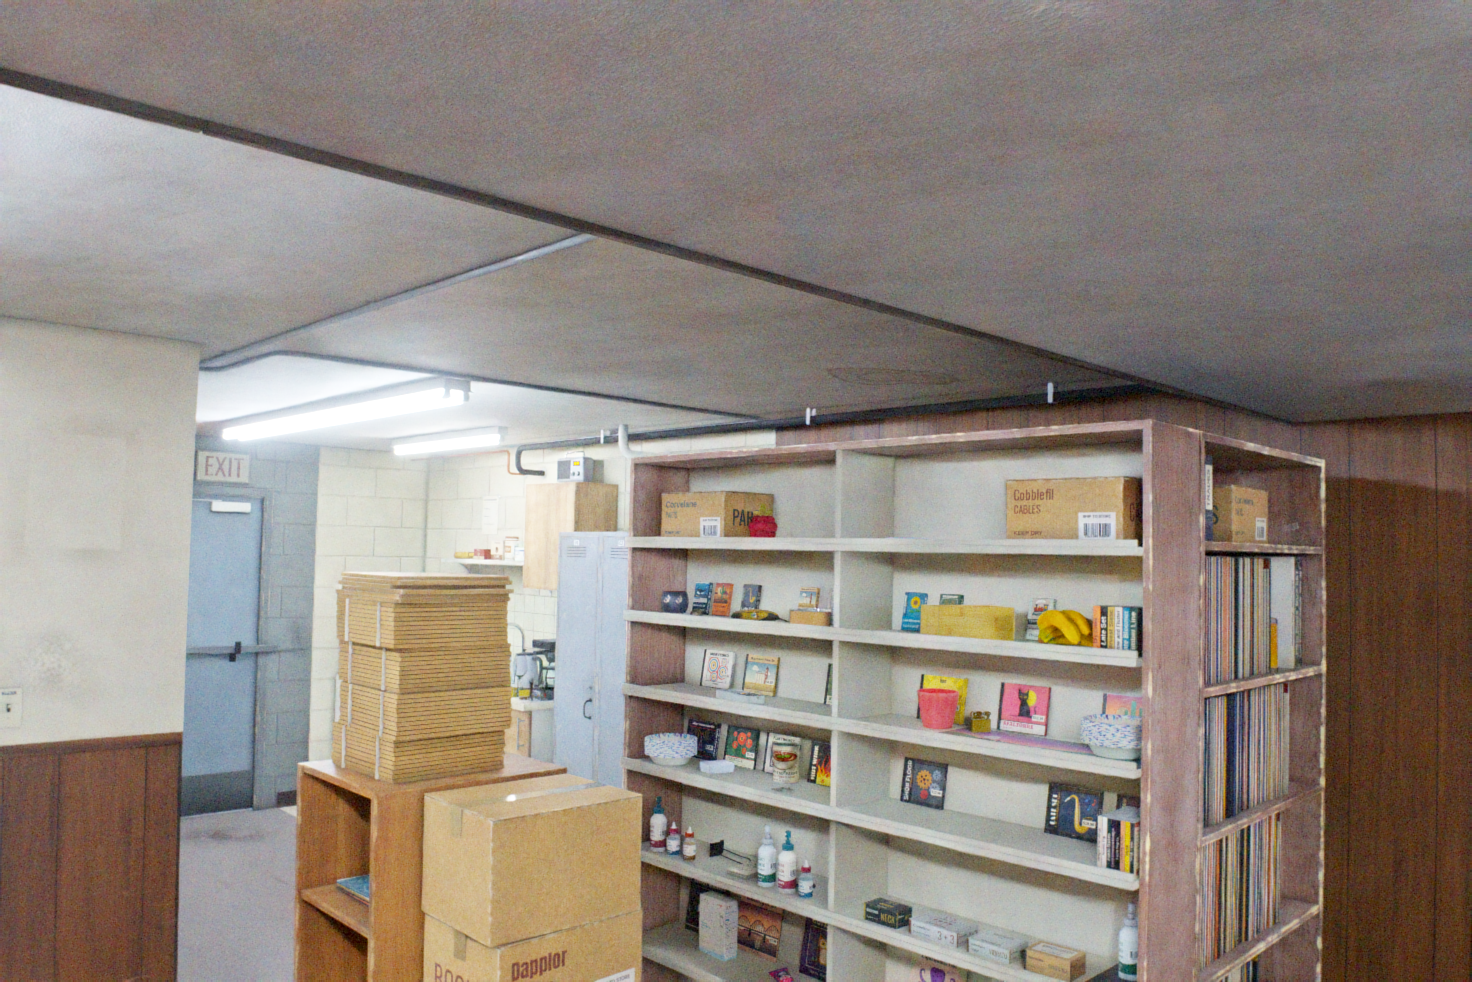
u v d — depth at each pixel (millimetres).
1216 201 1401
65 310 3058
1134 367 2640
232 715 6781
